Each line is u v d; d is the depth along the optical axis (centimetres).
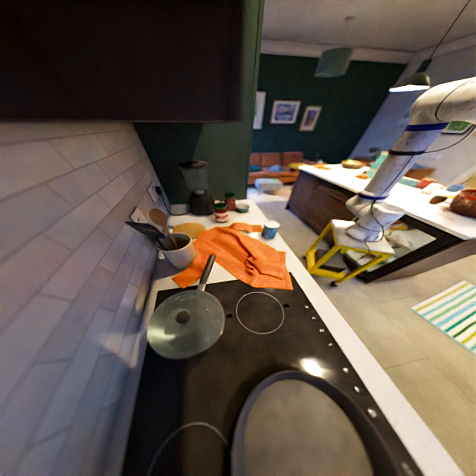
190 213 96.6
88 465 23.4
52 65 13.9
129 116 17.7
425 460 26.3
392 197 119.1
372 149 327.9
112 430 28.6
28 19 12.0
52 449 19.6
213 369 35.4
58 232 25.6
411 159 70.8
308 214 210.1
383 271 122.9
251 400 29.9
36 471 17.8
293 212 256.7
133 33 13.2
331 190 163.7
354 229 99.3
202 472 25.0
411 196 120.9
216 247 69.0
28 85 14.6
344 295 136.0
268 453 26.2
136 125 67.6
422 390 87.9
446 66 234.0
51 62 13.8
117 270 38.5
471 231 82.1
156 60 14.7
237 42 14.6
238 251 64.2
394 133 309.7
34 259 21.6
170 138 73.9
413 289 141.2
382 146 333.9
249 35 52.5
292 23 184.8
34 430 18.3
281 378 33.3
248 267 58.6
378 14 168.5
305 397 31.5
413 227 99.8
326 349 38.6
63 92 15.3
